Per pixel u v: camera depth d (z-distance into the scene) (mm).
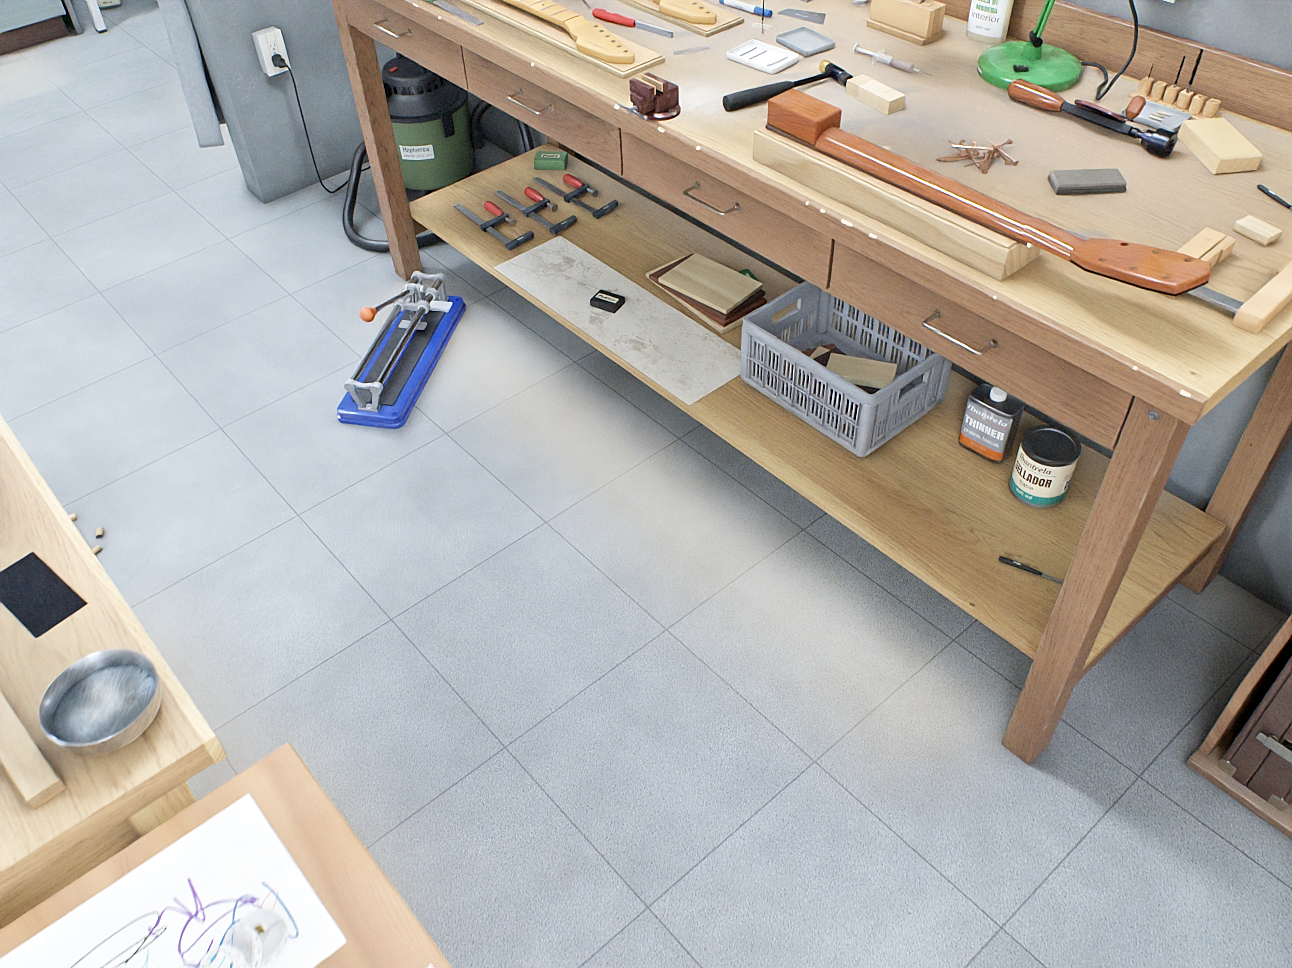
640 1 2086
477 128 3335
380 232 3237
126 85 4045
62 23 4376
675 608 2178
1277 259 1414
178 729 1025
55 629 1117
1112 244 1316
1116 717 1960
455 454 2528
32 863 950
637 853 1811
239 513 2418
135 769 996
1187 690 1994
